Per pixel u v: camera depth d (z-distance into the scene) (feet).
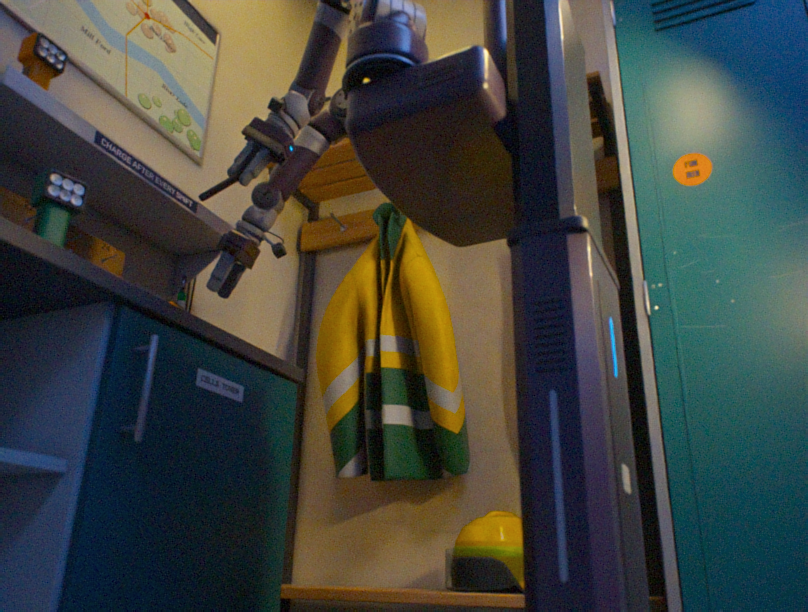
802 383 3.732
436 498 6.106
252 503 4.301
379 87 3.197
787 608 3.417
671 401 3.990
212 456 4.016
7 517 3.315
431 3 8.270
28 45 4.411
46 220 3.627
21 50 4.429
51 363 3.568
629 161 4.653
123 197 4.947
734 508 3.666
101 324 3.505
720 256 4.156
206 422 4.008
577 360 2.635
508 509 5.800
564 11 3.506
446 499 6.064
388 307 6.284
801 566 3.452
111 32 5.485
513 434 6.006
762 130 4.313
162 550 3.562
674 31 4.828
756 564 3.537
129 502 3.405
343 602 6.144
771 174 4.194
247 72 7.274
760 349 3.881
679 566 3.683
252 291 6.828
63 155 4.465
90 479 3.217
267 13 7.817
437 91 3.021
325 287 7.472
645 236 4.403
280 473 4.621
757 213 4.149
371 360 6.182
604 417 2.590
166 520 3.616
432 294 5.907
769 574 3.498
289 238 7.606
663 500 3.828
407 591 4.708
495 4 3.886
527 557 2.514
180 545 3.684
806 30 4.414
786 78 4.362
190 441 3.863
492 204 3.836
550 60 3.238
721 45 4.635
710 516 3.702
